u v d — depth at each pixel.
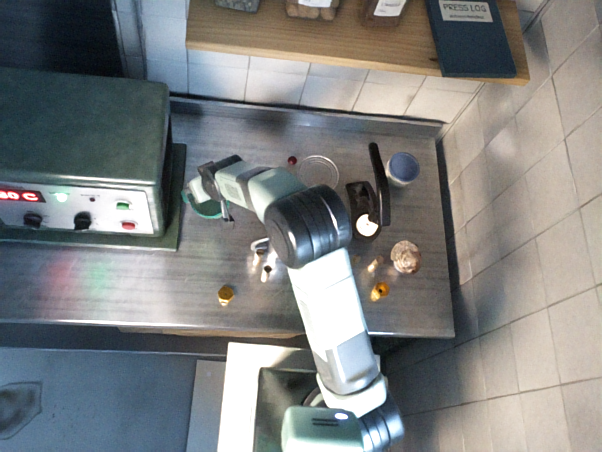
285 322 1.387
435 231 1.552
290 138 1.591
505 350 1.297
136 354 2.104
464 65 1.092
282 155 1.566
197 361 2.117
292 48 1.060
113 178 1.102
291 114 1.563
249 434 1.141
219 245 1.435
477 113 1.520
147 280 1.371
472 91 1.523
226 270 1.413
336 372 0.834
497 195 1.383
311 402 1.048
